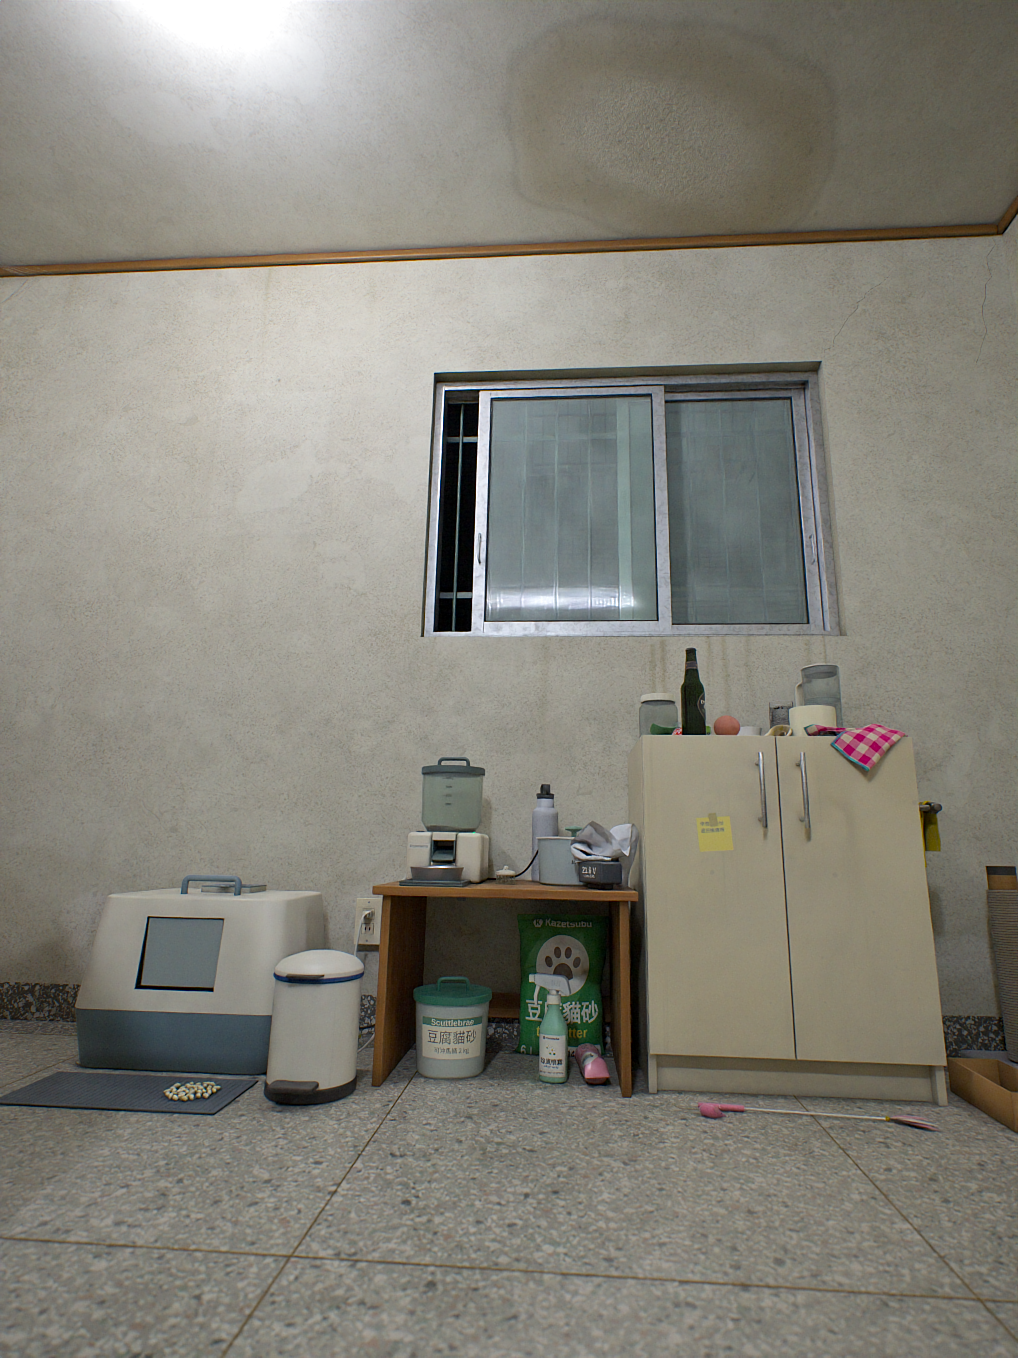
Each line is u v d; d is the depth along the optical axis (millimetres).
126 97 2057
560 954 1838
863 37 1870
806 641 2147
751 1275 883
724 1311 812
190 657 2278
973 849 1980
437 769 1880
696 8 1813
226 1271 870
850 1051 1510
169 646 2291
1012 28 1843
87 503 2434
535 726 2147
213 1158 1180
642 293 2468
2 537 2427
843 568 2191
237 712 2224
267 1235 951
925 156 2185
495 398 2486
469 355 2460
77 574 2374
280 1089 1394
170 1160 1169
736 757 1667
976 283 2384
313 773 2162
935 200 2331
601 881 1612
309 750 2180
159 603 2329
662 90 2010
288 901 1734
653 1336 768
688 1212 1033
